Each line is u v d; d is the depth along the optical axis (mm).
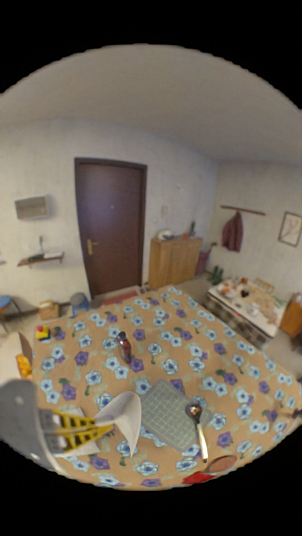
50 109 619
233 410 309
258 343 825
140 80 448
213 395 396
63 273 1725
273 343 1285
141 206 1893
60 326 705
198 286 2664
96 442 220
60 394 371
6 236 1140
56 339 620
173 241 2059
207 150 1753
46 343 583
